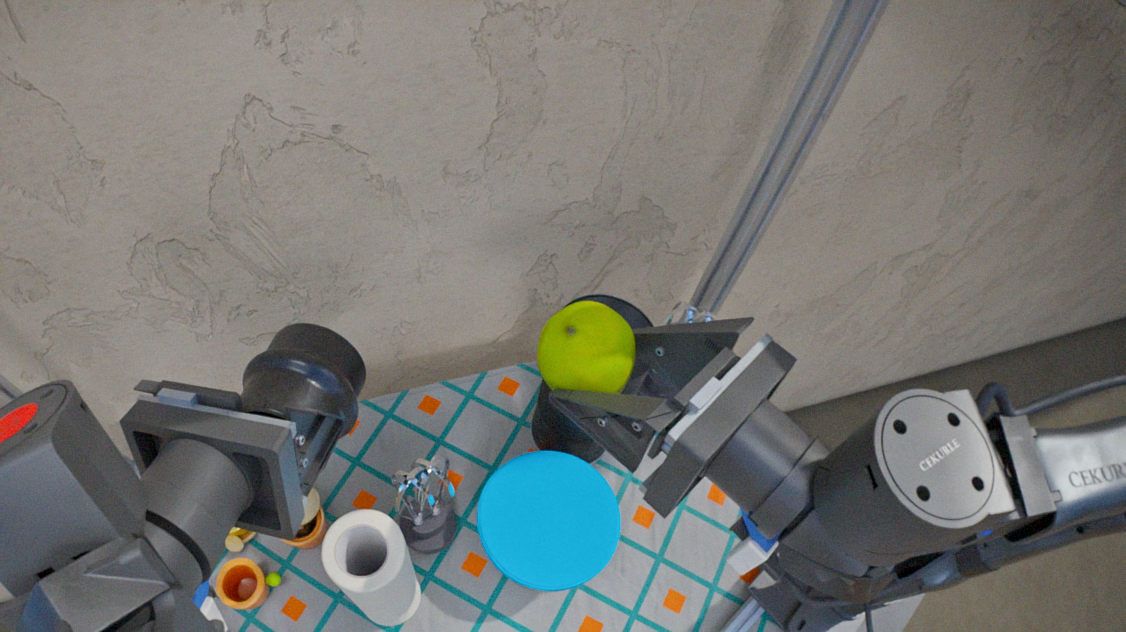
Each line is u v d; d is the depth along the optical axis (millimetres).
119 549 188
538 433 660
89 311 577
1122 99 530
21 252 476
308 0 356
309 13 365
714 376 275
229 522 284
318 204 544
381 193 552
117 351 651
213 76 391
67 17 308
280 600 623
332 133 473
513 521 570
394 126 482
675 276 800
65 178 426
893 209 735
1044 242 919
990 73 491
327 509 666
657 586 616
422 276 685
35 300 535
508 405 713
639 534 641
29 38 310
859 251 830
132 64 359
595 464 678
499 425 702
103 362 660
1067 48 449
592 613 607
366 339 773
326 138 476
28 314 548
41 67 333
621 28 426
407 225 602
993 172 676
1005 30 431
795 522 267
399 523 656
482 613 612
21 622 180
